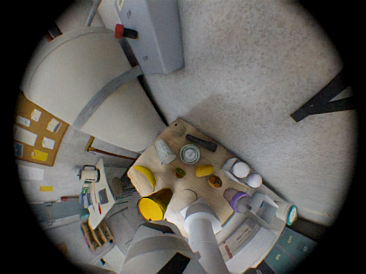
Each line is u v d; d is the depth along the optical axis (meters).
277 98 0.053
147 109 0.367
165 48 0.072
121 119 0.227
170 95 0.296
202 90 0.169
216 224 0.113
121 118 0.225
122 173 0.913
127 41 0.103
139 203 0.118
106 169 0.586
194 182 0.258
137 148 0.428
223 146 0.318
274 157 0.115
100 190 0.284
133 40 0.056
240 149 0.233
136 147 0.412
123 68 0.148
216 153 0.306
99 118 0.143
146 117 0.368
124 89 0.188
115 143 0.283
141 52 0.084
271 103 0.067
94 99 0.099
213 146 0.281
